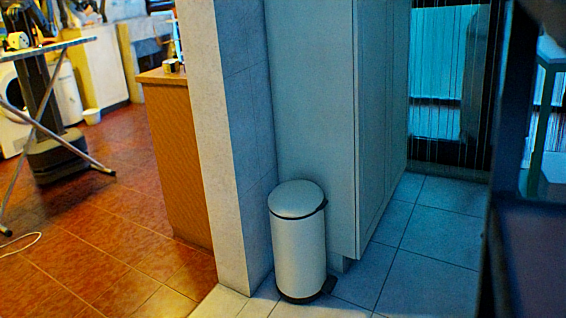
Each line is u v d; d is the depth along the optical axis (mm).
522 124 669
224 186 1470
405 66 1976
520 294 515
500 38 1969
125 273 1839
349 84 1358
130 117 4300
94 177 2920
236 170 1419
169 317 1552
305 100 1490
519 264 565
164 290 1699
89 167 3115
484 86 2087
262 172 1581
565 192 1429
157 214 2304
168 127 1809
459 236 1771
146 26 4707
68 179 2949
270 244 1701
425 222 1899
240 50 1368
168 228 2150
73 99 4135
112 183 2781
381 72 1590
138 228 2189
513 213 676
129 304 1647
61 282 1838
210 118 1396
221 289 1661
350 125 1407
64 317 1625
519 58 640
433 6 2113
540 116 1336
